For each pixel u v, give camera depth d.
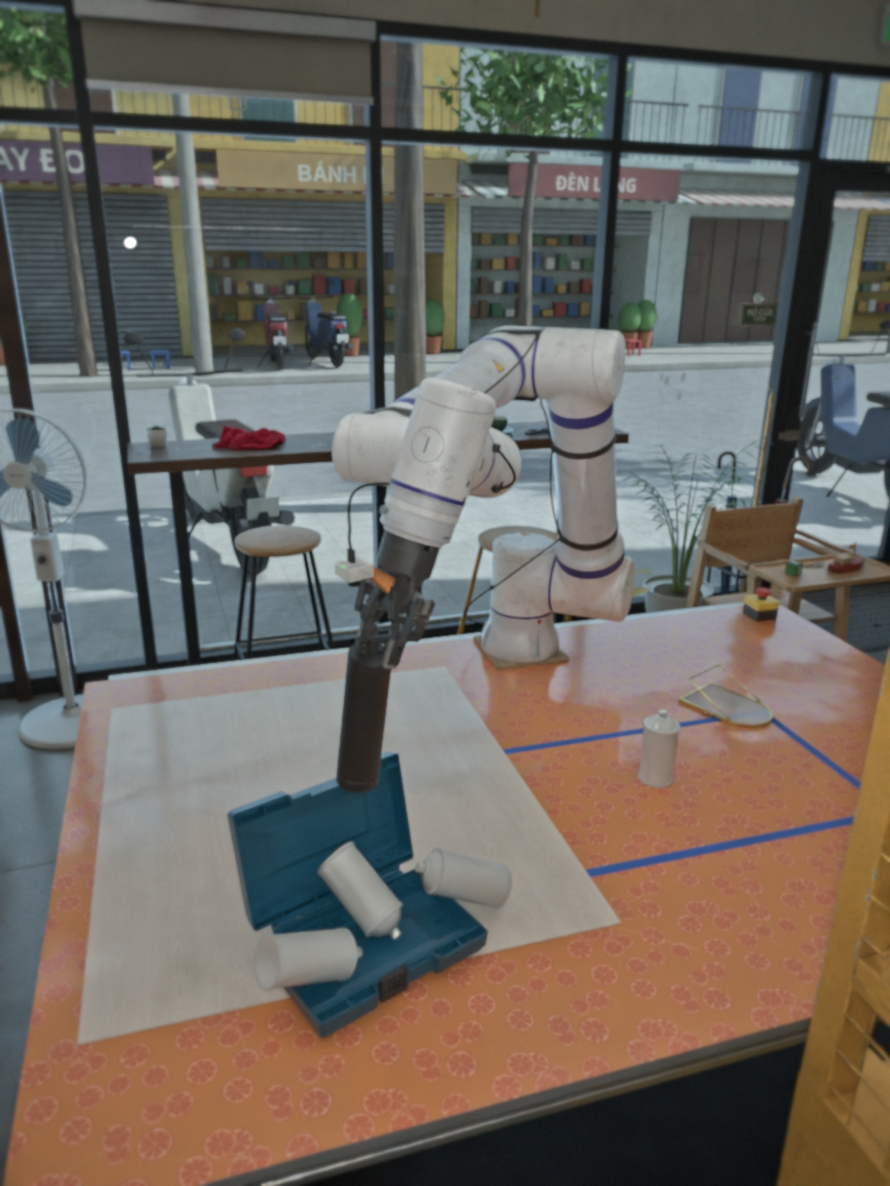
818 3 3.744
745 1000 1.209
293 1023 1.165
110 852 1.486
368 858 1.394
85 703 1.975
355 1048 1.130
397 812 1.417
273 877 1.308
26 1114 1.040
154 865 1.455
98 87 3.001
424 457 1.070
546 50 3.474
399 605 1.118
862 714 1.965
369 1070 1.100
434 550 1.113
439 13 3.293
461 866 1.317
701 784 1.699
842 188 4.083
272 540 3.261
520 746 1.822
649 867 1.468
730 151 3.846
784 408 4.399
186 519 3.319
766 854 1.503
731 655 2.246
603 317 3.921
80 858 1.475
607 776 1.721
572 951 1.290
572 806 1.627
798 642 2.325
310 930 1.290
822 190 4.053
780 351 4.299
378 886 1.289
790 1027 1.179
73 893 1.395
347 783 1.197
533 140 3.562
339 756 1.196
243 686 2.059
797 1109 1.003
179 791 1.654
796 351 4.306
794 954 1.289
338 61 3.211
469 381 1.473
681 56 3.637
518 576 2.108
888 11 3.819
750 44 3.711
